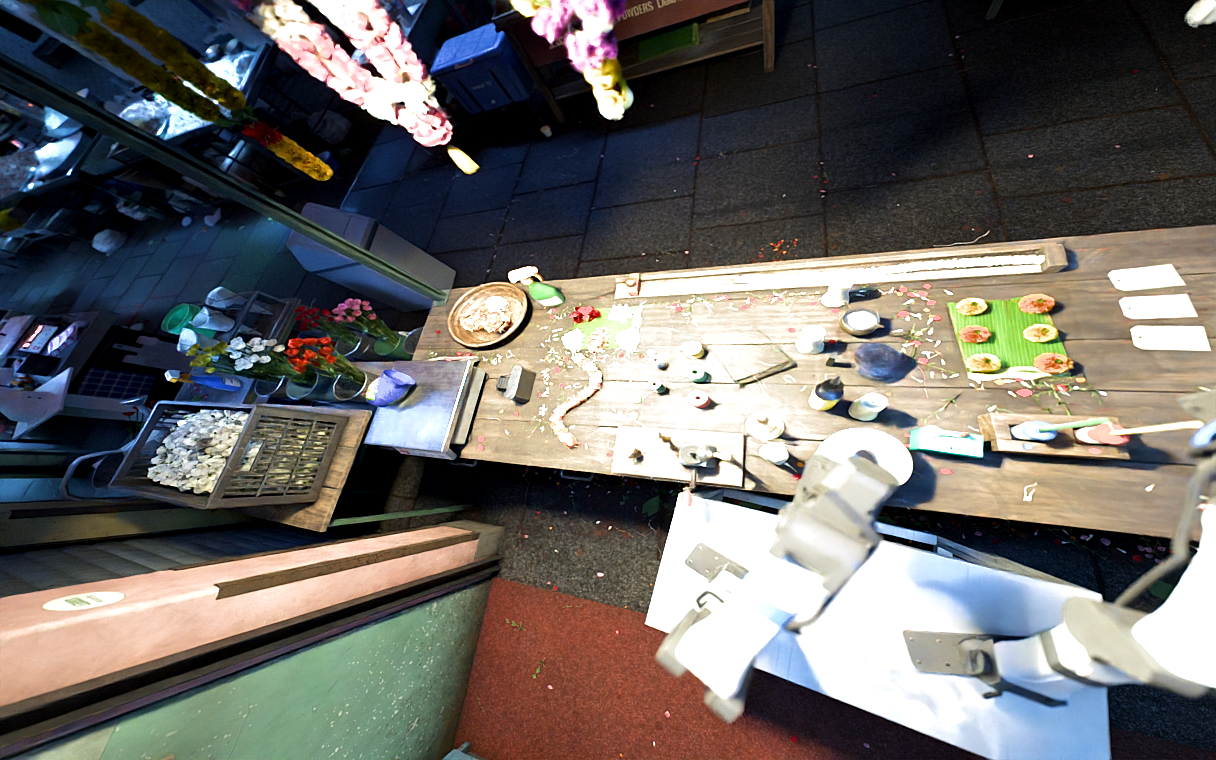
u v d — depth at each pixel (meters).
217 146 3.991
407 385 1.148
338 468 1.317
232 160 3.949
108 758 0.731
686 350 1.030
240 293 1.719
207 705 0.859
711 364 1.043
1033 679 0.509
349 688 1.146
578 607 1.565
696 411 1.007
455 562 1.527
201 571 0.963
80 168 4.006
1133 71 1.671
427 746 1.404
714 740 1.271
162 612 0.796
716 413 0.987
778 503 1.357
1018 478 0.747
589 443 1.070
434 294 1.458
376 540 1.389
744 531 0.848
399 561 1.299
